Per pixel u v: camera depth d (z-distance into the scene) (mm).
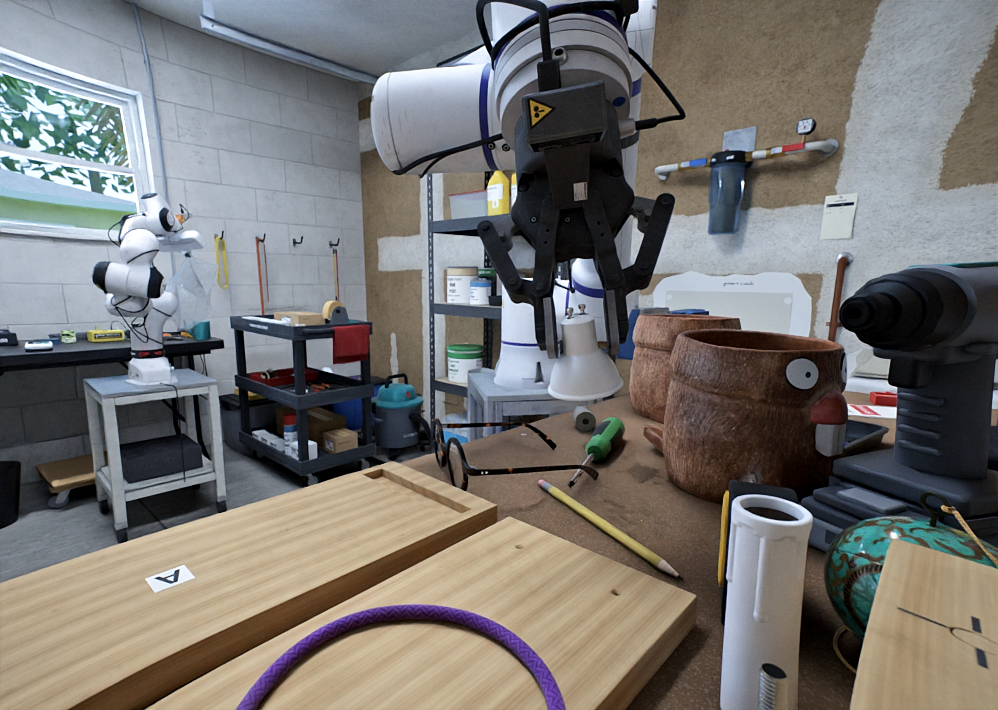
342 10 2808
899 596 192
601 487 501
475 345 2931
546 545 357
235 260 3391
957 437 372
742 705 237
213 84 3192
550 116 274
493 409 1297
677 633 288
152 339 2284
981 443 371
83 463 2716
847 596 275
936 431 377
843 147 1889
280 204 3549
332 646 261
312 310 3798
